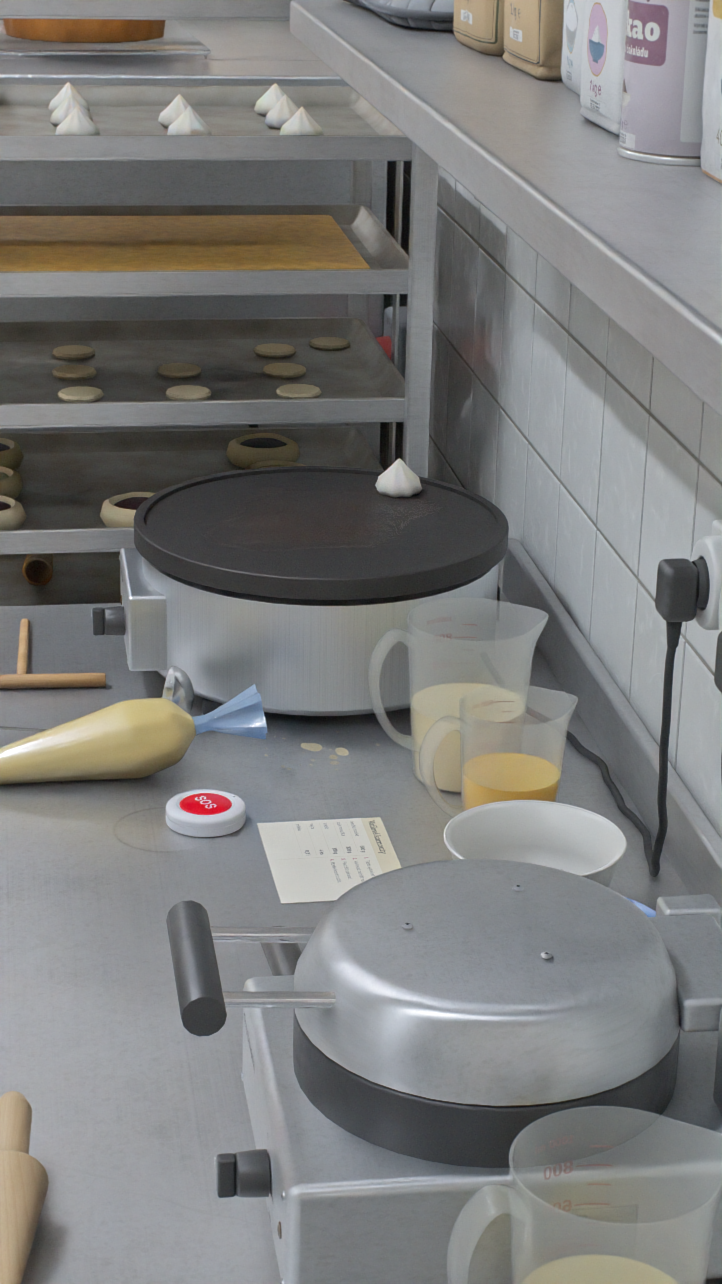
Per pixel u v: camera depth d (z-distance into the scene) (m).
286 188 3.025
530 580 2.371
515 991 1.304
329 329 2.883
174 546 2.151
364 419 2.521
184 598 2.133
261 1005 1.321
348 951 1.345
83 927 1.762
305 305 3.083
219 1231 1.400
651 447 1.971
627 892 1.839
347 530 2.209
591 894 1.419
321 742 2.109
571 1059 1.289
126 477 2.782
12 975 1.690
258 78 2.970
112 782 2.015
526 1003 1.293
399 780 2.033
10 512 2.563
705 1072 1.402
